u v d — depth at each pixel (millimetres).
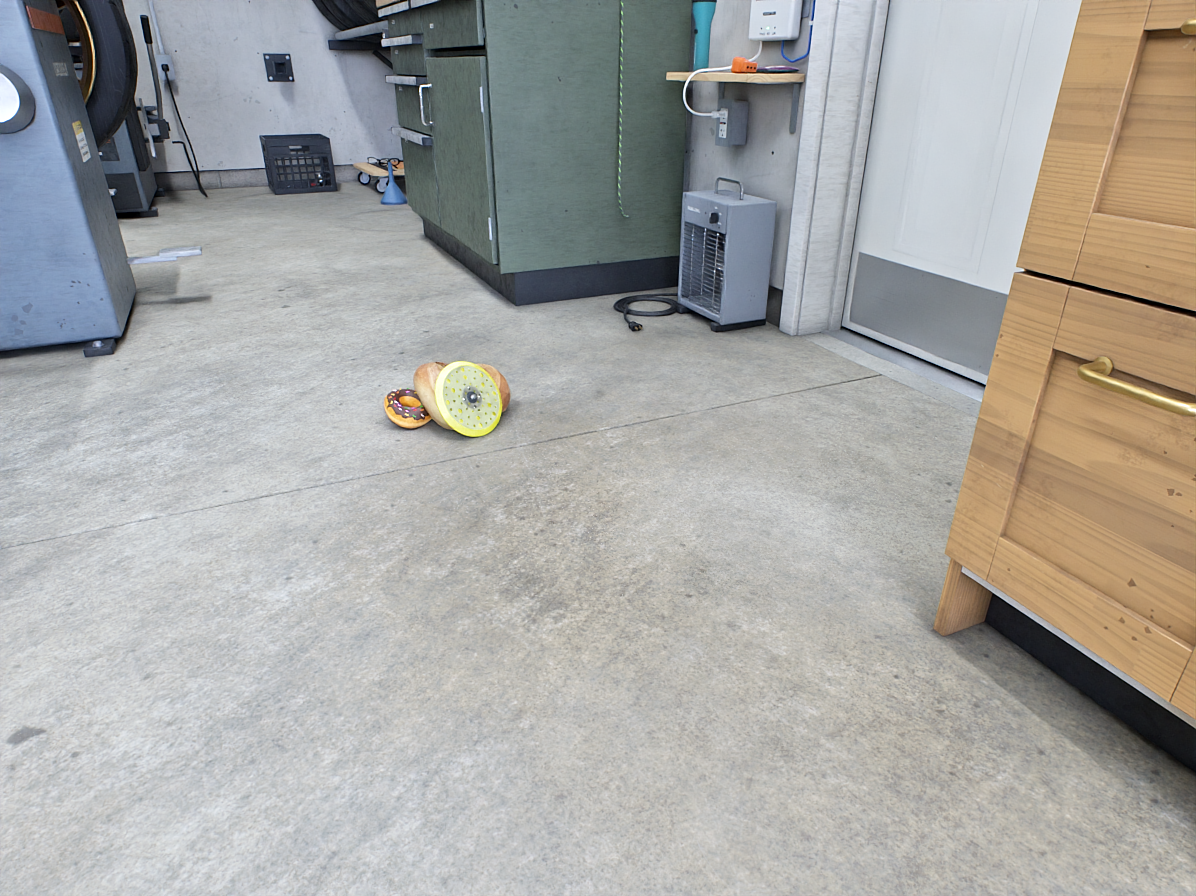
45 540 1132
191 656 907
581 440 1436
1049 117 1423
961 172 1612
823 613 984
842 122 1789
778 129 1920
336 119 4448
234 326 2053
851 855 681
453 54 2238
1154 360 640
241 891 649
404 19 2559
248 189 4317
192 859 675
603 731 807
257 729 808
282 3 4111
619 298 2320
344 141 4514
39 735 799
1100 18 627
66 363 1792
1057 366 728
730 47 2032
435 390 1401
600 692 857
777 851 685
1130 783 752
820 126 1774
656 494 1256
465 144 2191
